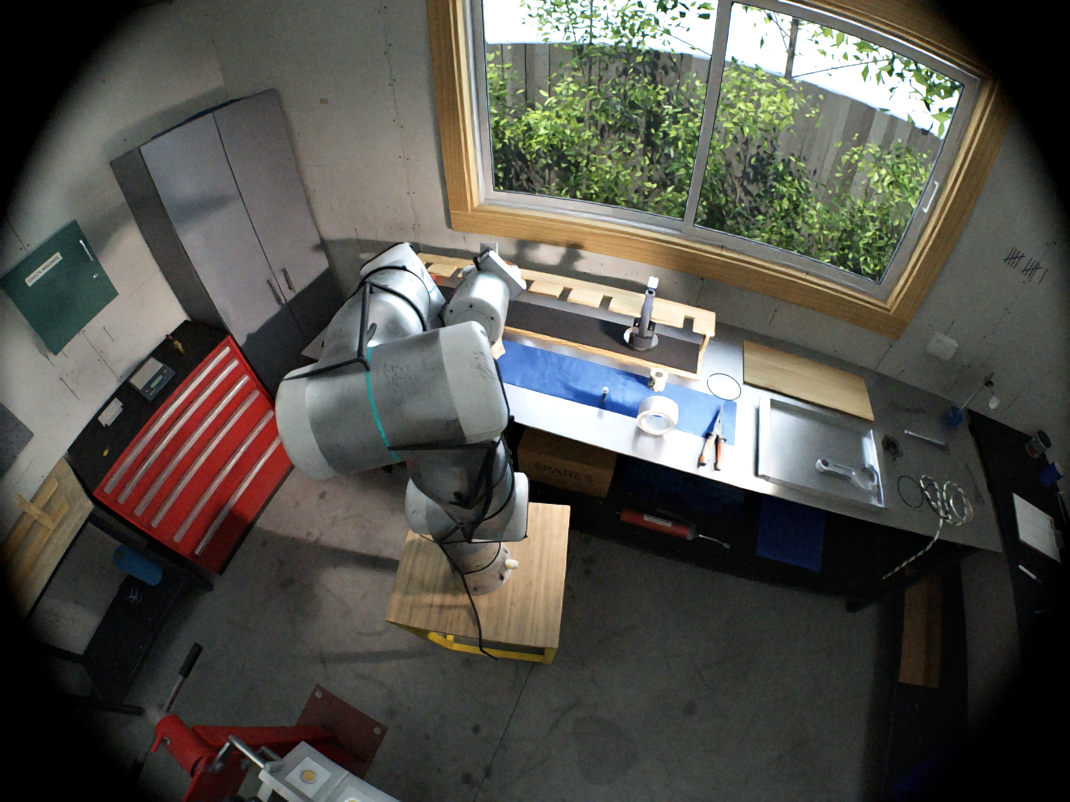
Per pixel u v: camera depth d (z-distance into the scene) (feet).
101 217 3.160
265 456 5.824
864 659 4.187
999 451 3.146
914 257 2.995
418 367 0.918
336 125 4.344
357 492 6.464
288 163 4.772
